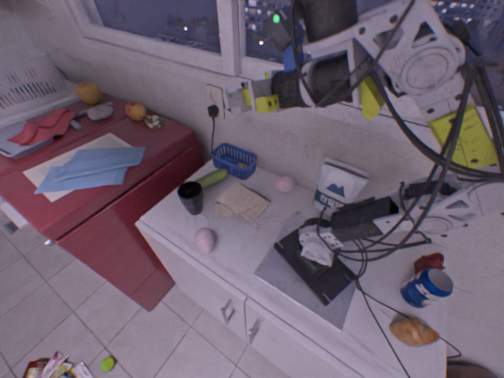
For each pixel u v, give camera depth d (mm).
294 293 569
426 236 365
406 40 209
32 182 686
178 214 756
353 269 615
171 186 925
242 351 1096
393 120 556
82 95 991
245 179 867
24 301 1244
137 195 790
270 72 328
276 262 627
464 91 208
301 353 571
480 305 748
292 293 569
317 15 232
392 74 231
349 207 462
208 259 646
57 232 607
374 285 600
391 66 227
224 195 783
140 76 996
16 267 1376
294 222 722
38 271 1360
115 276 859
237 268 628
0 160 755
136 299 1034
